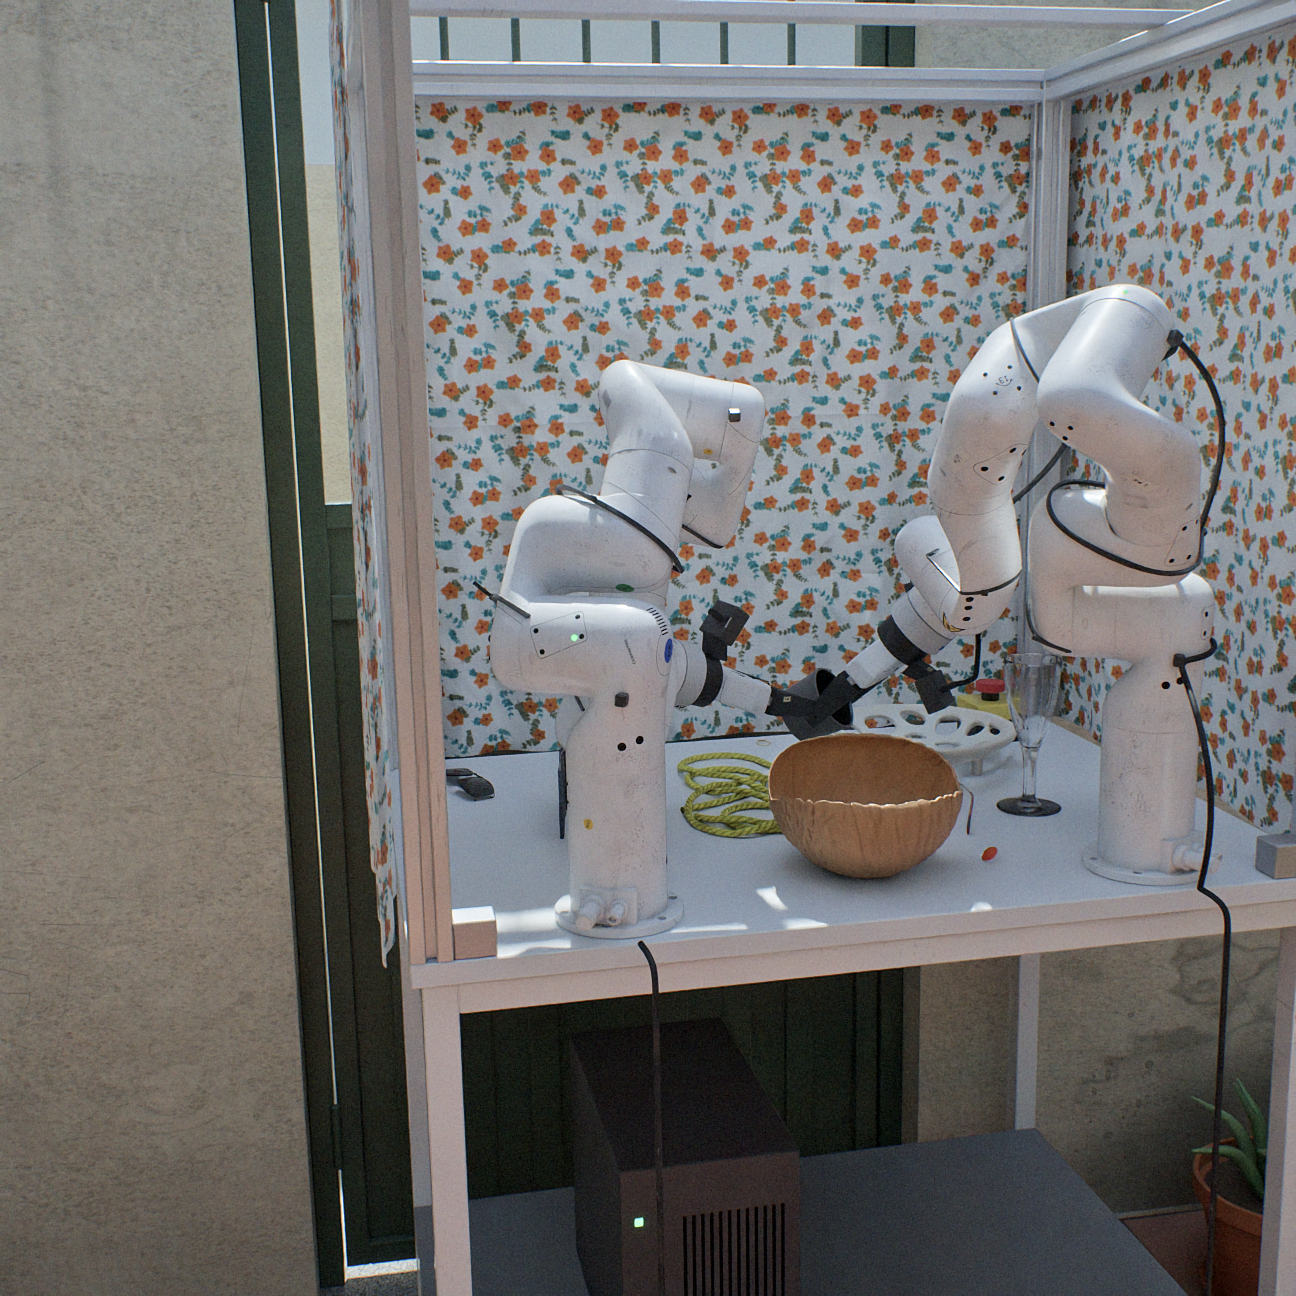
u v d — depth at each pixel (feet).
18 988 6.840
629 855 4.703
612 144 6.475
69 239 6.315
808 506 6.937
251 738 6.818
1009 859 5.335
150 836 6.819
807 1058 7.877
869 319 6.820
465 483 6.606
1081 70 6.362
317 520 6.931
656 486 4.802
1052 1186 7.025
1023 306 6.983
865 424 6.905
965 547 5.084
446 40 6.692
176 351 6.467
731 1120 5.681
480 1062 7.570
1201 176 5.814
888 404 6.909
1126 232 6.370
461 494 6.603
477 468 6.634
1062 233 6.763
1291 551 5.335
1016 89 6.607
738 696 5.618
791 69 6.400
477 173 6.417
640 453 4.842
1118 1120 7.957
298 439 6.852
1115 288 4.545
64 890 6.796
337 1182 7.516
